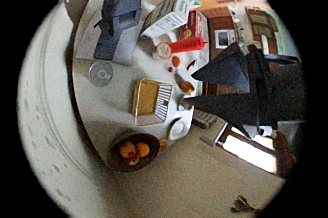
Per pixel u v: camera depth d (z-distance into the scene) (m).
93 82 0.162
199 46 0.241
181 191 0.371
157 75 0.361
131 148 0.308
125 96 0.304
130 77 0.293
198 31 0.282
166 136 0.537
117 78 0.264
